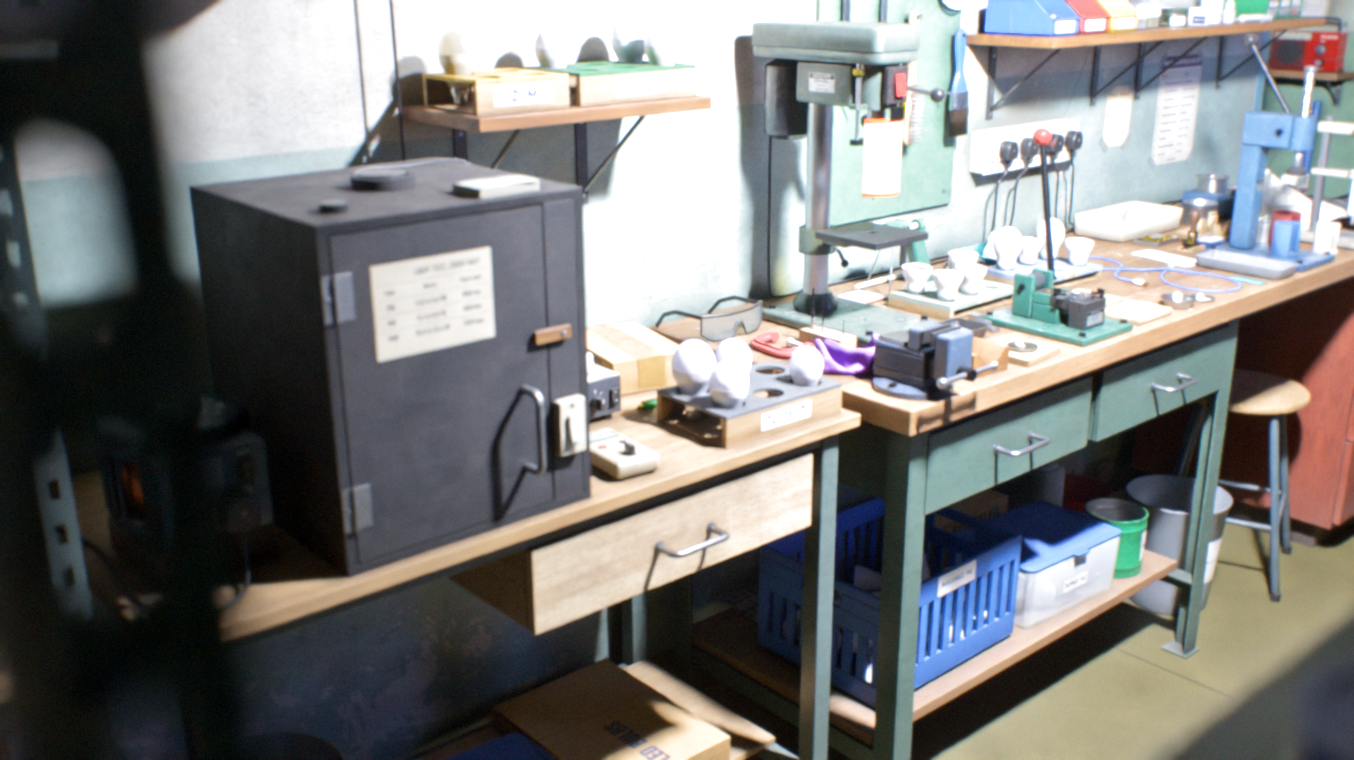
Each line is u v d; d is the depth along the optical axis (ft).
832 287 8.577
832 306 7.745
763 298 8.342
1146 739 8.232
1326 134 9.686
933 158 9.083
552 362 5.105
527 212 4.860
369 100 6.227
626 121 7.278
